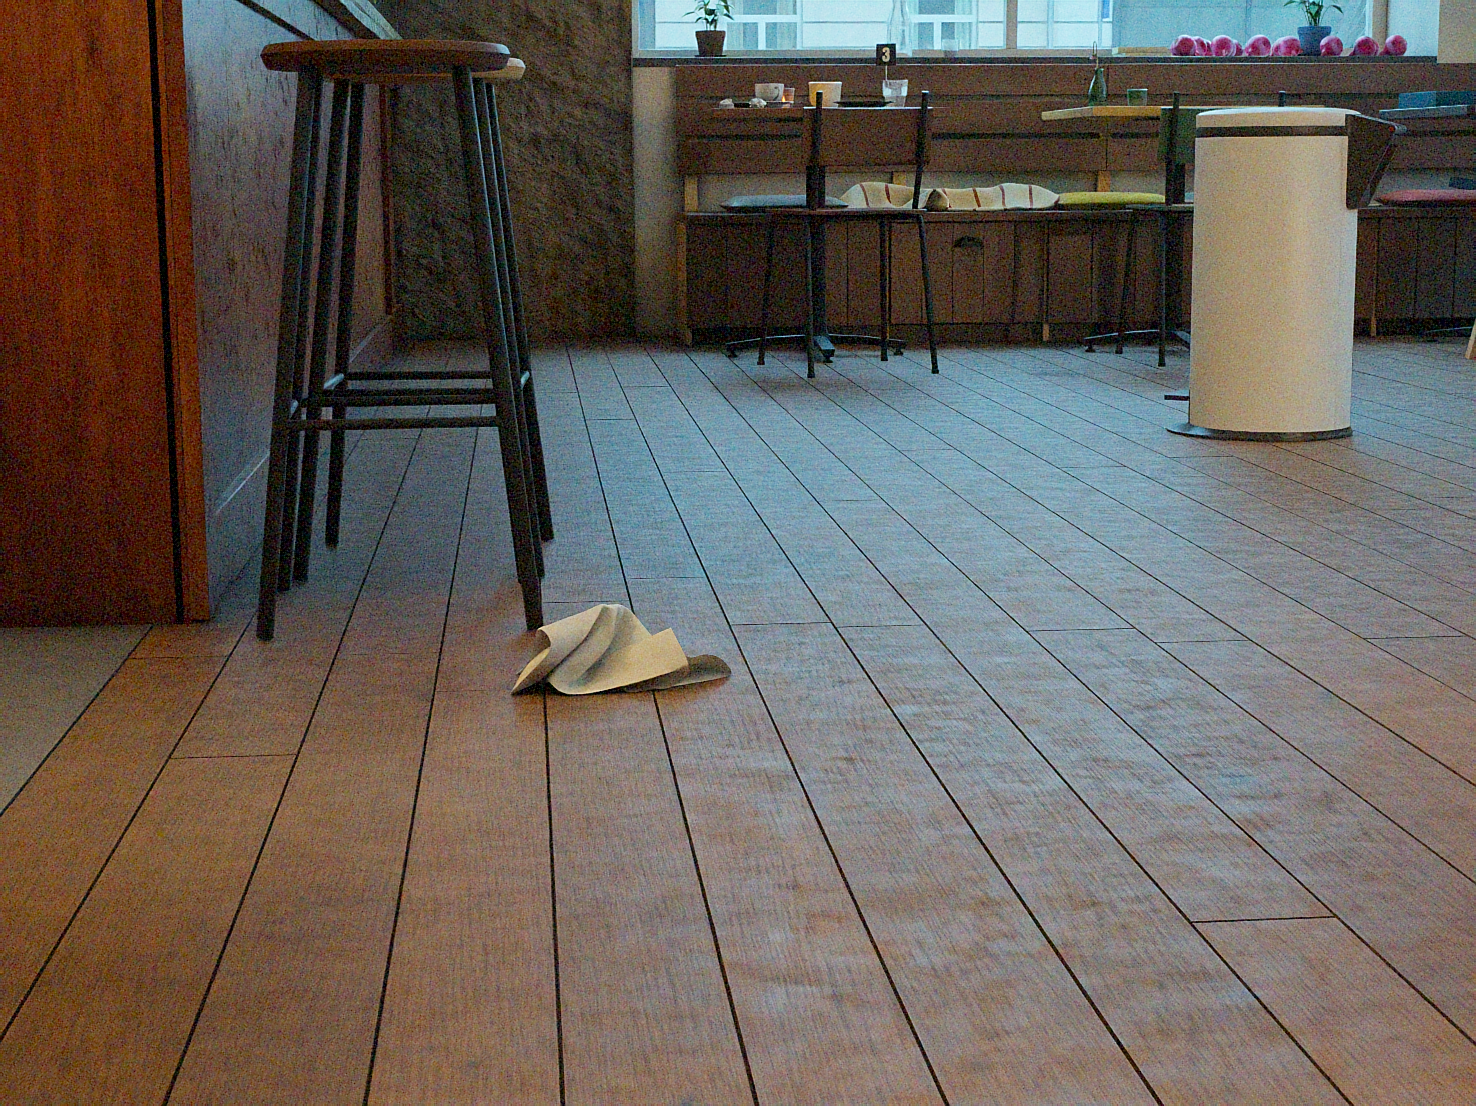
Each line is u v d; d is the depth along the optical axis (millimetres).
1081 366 6696
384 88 7164
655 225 7933
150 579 2975
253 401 3689
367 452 4781
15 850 1998
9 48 2854
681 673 2598
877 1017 1592
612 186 7881
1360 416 5328
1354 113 4821
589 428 5195
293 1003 1626
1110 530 3696
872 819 2075
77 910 1840
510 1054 1529
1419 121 8067
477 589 3220
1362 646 2798
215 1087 1478
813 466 4507
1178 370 6541
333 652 2805
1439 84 8053
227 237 3409
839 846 1993
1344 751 2302
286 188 4279
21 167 2878
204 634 2921
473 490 4209
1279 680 2619
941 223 7554
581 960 1710
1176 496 4069
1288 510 3900
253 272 3727
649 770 2247
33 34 2854
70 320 2913
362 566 3411
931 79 7883
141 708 2522
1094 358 6966
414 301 7879
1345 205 4833
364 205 6383
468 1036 1562
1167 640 2843
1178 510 3905
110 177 2890
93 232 2899
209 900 1857
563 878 1908
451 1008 1614
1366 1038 1547
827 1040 1551
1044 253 7603
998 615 3005
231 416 3410
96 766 2278
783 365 6799
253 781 2217
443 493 4171
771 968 1690
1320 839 2003
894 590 3188
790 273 7534
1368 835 2014
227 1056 1529
